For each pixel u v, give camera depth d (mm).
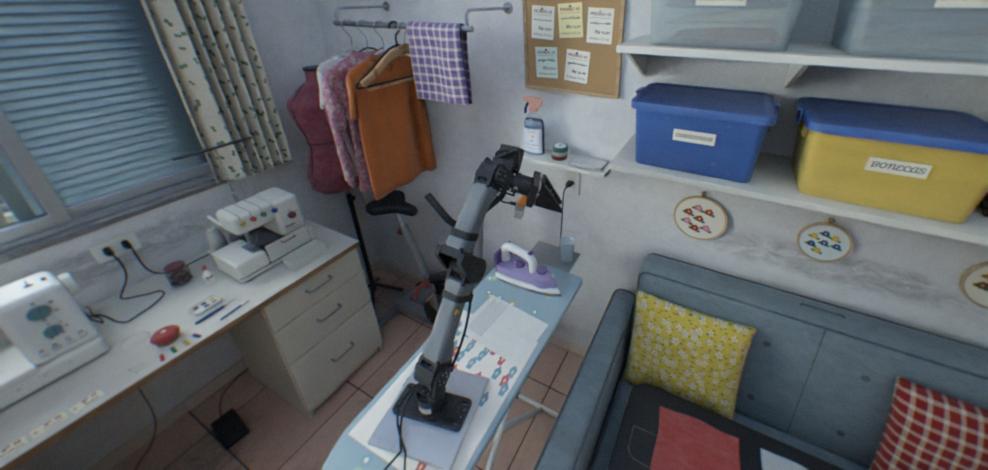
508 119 1618
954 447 967
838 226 1164
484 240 1999
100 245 1369
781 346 1207
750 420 1297
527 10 1372
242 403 1749
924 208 829
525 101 1451
